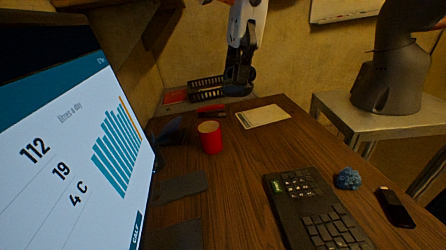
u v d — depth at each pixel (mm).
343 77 1556
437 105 686
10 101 127
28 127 136
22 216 118
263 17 278
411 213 356
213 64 1308
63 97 179
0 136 116
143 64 968
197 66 1297
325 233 327
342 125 691
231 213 406
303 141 583
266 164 519
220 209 418
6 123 121
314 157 517
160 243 357
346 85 1609
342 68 1504
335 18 1194
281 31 1257
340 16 1215
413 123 615
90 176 190
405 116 654
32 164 132
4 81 126
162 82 1315
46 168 143
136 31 554
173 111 960
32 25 163
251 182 471
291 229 345
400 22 560
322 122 1817
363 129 624
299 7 1190
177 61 1255
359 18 1295
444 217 535
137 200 284
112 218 210
